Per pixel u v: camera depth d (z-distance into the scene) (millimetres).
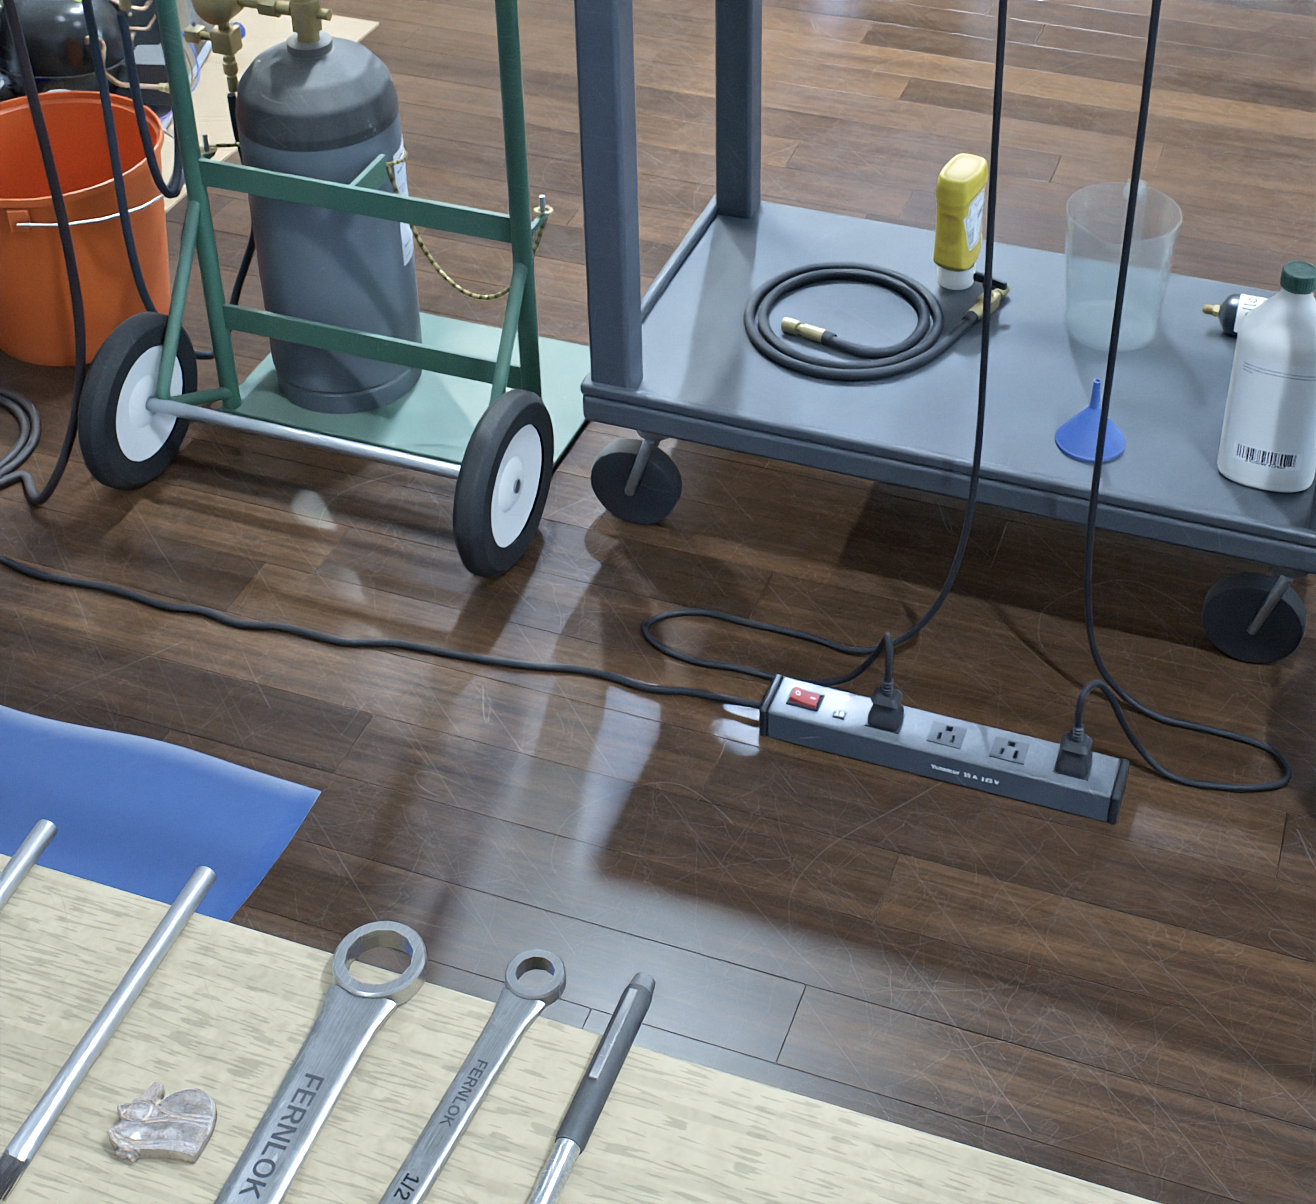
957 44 3262
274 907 1831
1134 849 1886
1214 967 1776
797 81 3157
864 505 2301
